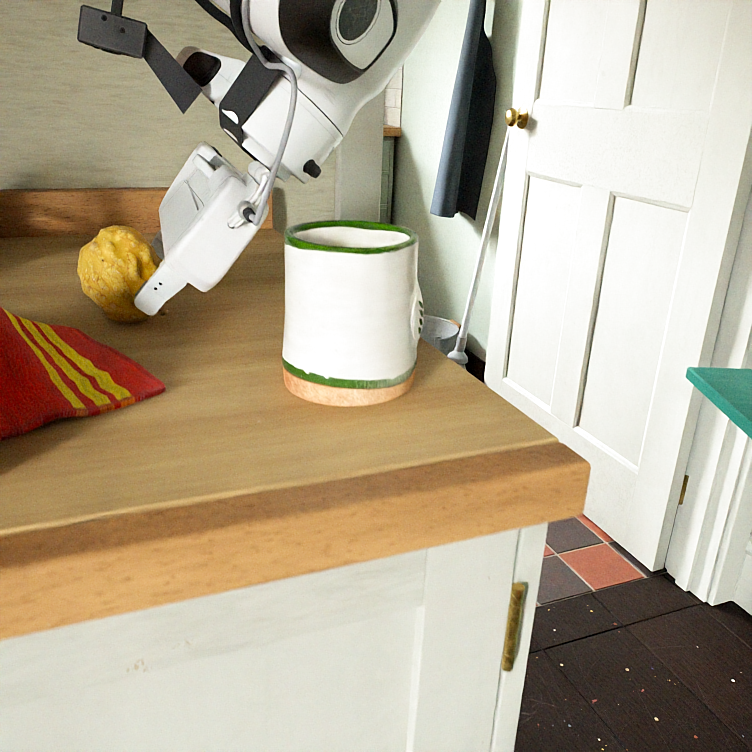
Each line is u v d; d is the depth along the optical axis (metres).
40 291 0.640
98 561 0.299
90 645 0.346
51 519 0.319
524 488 0.375
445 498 0.357
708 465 1.610
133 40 0.488
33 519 0.319
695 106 1.506
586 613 1.632
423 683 0.445
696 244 1.532
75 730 0.370
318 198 0.985
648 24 1.599
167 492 0.343
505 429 0.421
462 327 2.419
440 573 0.416
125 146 0.872
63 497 0.336
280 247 0.842
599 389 1.890
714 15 1.439
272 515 0.329
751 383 0.659
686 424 1.621
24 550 0.298
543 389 2.124
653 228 1.653
